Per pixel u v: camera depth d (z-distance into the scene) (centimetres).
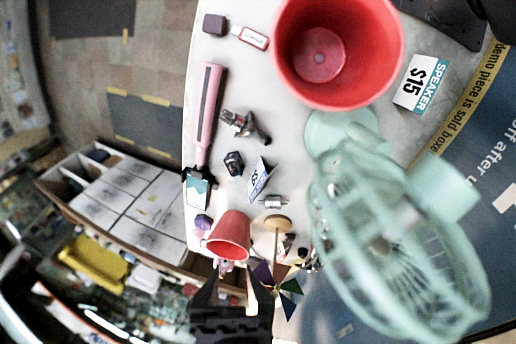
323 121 18.6
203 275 124.2
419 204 6.1
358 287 22.6
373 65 10.2
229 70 18.4
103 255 128.8
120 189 107.8
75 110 121.0
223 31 14.7
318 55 14.7
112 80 96.9
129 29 70.0
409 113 16.5
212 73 16.5
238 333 10.6
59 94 107.6
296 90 11.0
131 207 101.0
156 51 81.7
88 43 73.6
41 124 112.1
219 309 12.2
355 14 8.3
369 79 10.7
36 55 67.8
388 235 8.5
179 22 69.0
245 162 27.7
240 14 13.6
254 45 15.4
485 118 8.2
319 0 7.8
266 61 17.0
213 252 34.5
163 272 90.9
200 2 12.8
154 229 98.1
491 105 7.1
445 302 8.3
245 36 14.8
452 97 12.5
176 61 86.0
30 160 116.4
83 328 126.5
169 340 342.1
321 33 13.2
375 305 17.4
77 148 165.1
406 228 7.4
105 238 81.7
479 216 8.2
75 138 151.9
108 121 125.6
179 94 101.5
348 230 5.4
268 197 30.6
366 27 8.7
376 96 9.7
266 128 23.0
